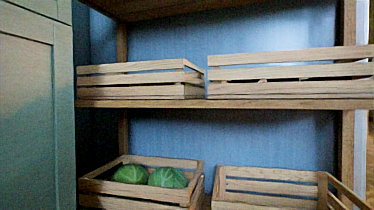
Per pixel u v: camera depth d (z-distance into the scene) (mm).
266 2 838
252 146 875
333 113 773
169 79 597
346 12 704
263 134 859
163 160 936
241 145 890
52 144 450
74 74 1046
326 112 780
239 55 525
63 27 467
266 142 856
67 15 477
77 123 1065
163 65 602
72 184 491
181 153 986
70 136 486
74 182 497
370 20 4359
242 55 523
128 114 1080
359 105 410
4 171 363
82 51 1095
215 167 932
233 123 899
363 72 448
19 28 378
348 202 720
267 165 857
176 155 995
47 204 439
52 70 449
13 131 376
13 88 376
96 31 1133
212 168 937
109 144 1128
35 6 406
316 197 801
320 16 776
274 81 549
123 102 599
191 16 947
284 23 818
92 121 1162
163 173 740
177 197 615
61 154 463
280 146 838
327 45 772
